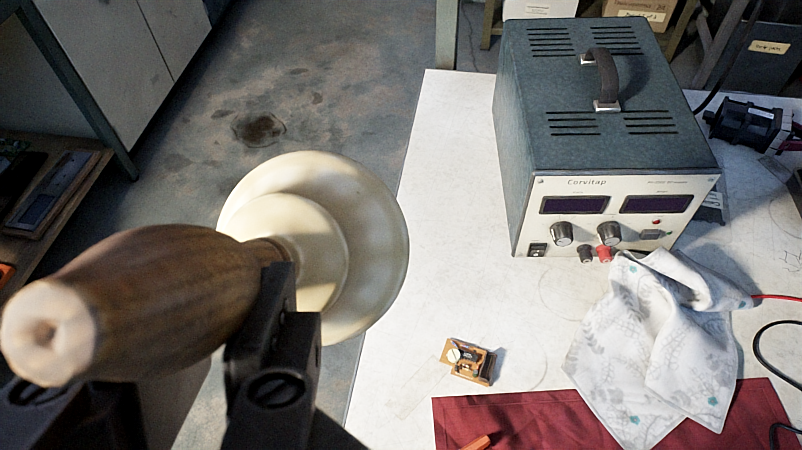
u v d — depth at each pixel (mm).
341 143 1866
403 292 526
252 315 100
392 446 437
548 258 543
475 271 537
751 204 574
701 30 1922
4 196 1549
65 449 82
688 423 437
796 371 460
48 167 1584
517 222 505
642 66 514
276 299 106
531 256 527
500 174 616
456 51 722
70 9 1417
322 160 211
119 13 1608
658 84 496
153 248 77
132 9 1664
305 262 159
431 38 2232
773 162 610
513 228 526
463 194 600
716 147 628
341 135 1891
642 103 481
